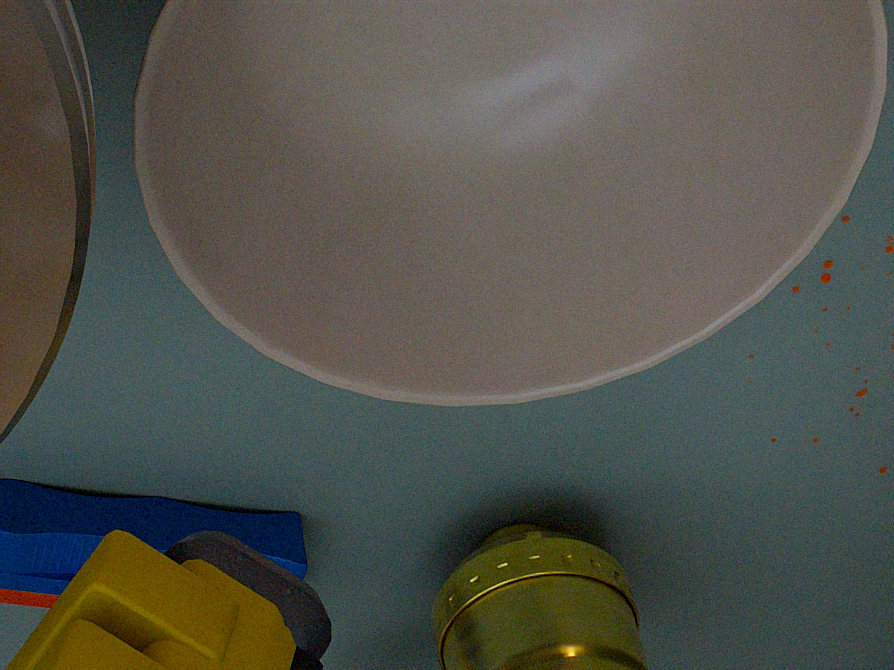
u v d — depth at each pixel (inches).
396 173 12.73
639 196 12.67
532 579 14.69
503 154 12.94
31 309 8.90
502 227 12.73
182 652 5.73
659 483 15.74
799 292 14.95
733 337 15.05
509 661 14.20
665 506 15.90
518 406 14.98
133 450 14.43
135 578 5.81
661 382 15.15
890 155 14.42
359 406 14.65
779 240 12.09
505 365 12.24
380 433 14.84
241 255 11.62
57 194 8.60
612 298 12.44
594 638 14.35
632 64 12.86
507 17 12.69
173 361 14.06
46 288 8.85
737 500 16.04
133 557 5.87
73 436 14.25
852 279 14.99
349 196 12.48
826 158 11.88
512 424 15.06
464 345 12.26
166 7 10.21
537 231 12.72
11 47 8.16
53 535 14.09
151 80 10.43
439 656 14.97
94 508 14.41
